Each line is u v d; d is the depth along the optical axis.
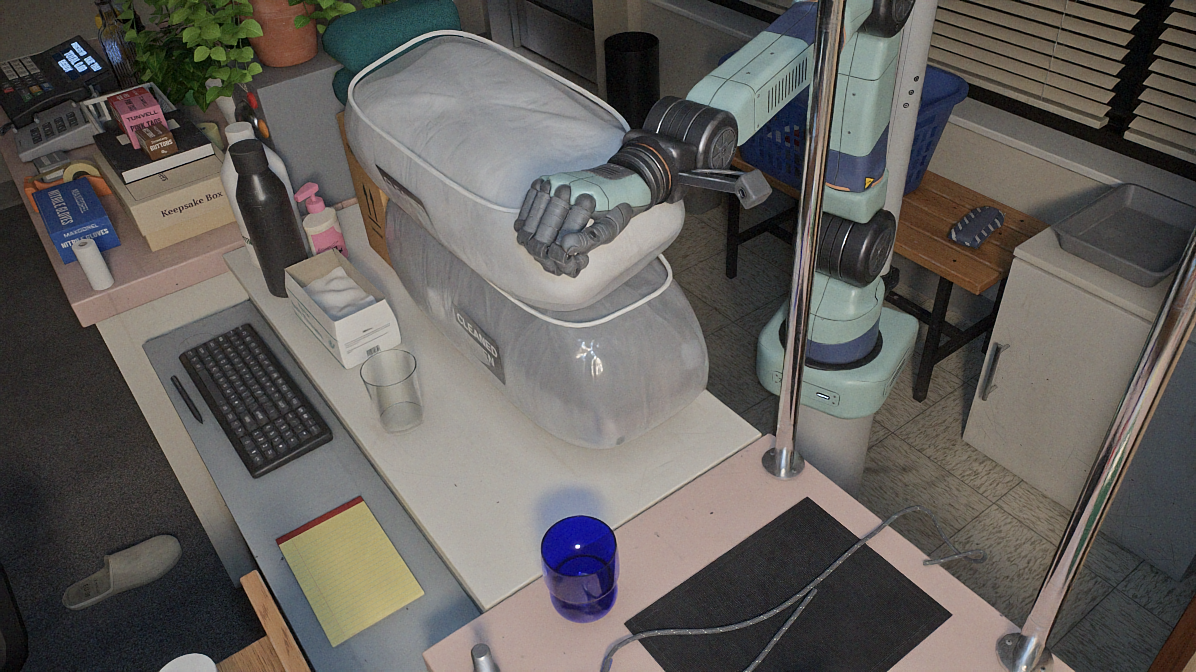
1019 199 2.396
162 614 2.062
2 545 2.246
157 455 2.458
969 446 2.315
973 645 0.958
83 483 2.393
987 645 0.957
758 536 1.080
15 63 2.339
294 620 1.146
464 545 1.098
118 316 1.617
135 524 2.273
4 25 2.662
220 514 1.971
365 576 1.184
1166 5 1.971
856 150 1.189
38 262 3.247
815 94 0.834
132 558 2.110
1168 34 1.906
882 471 2.267
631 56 3.207
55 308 3.020
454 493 1.163
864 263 1.282
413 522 1.258
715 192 3.216
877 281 1.382
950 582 1.019
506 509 1.138
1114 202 2.019
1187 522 1.881
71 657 1.989
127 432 2.535
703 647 0.971
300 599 1.170
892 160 1.411
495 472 1.187
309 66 1.616
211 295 1.704
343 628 1.125
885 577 1.026
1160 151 2.110
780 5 2.775
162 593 2.107
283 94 1.583
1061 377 1.987
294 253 1.476
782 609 0.998
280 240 1.447
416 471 1.196
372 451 1.229
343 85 1.388
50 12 2.729
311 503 1.295
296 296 1.416
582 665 0.966
